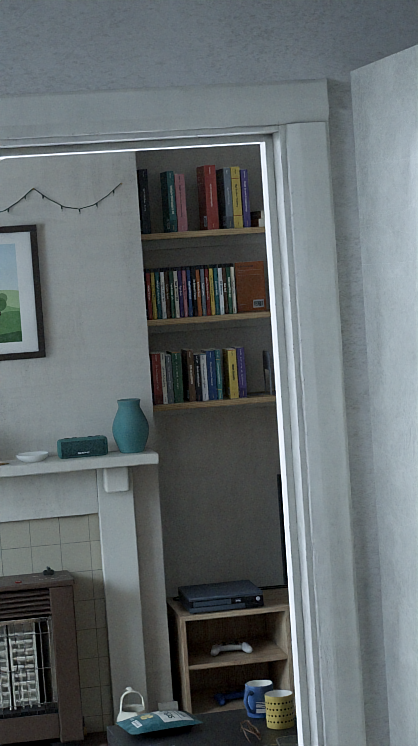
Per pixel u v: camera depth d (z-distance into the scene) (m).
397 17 2.565
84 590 6.470
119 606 6.461
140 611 6.477
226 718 5.193
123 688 6.483
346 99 2.558
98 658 6.495
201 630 6.894
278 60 2.536
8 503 6.372
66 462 6.252
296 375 2.569
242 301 6.813
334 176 2.562
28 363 6.395
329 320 2.557
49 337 6.404
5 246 6.340
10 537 6.407
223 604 6.550
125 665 6.479
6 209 6.339
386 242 2.443
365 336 2.585
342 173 2.563
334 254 2.554
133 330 6.460
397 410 2.455
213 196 6.626
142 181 6.573
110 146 2.544
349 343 2.581
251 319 6.877
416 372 2.354
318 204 2.543
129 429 6.322
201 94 2.502
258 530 6.955
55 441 6.431
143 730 5.019
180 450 6.876
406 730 2.537
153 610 6.537
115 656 6.470
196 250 6.840
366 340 2.582
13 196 6.348
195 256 6.841
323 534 2.575
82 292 6.416
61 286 6.400
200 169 6.686
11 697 6.308
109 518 6.434
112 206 6.418
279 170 2.561
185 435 6.876
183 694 6.573
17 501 6.378
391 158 2.388
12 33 2.463
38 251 6.377
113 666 6.471
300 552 2.622
